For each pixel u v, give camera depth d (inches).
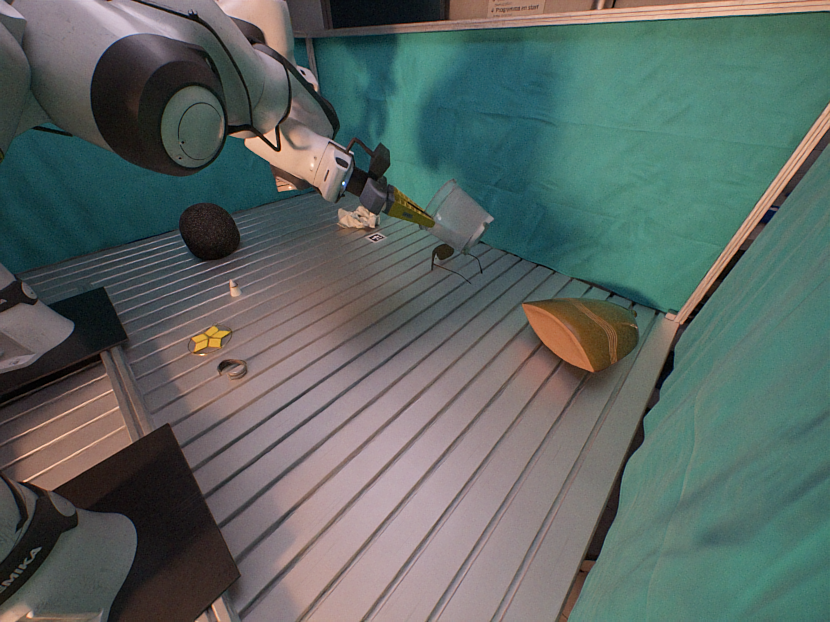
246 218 50.17
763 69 21.03
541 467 19.94
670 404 19.58
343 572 16.23
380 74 43.07
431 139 42.19
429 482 19.22
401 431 21.82
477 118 36.27
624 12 23.48
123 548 14.90
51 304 30.51
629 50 25.08
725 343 16.15
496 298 34.12
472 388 24.66
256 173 52.00
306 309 32.35
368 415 22.79
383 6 70.03
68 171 36.74
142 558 15.15
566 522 17.59
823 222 12.65
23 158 34.04
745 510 7.59
